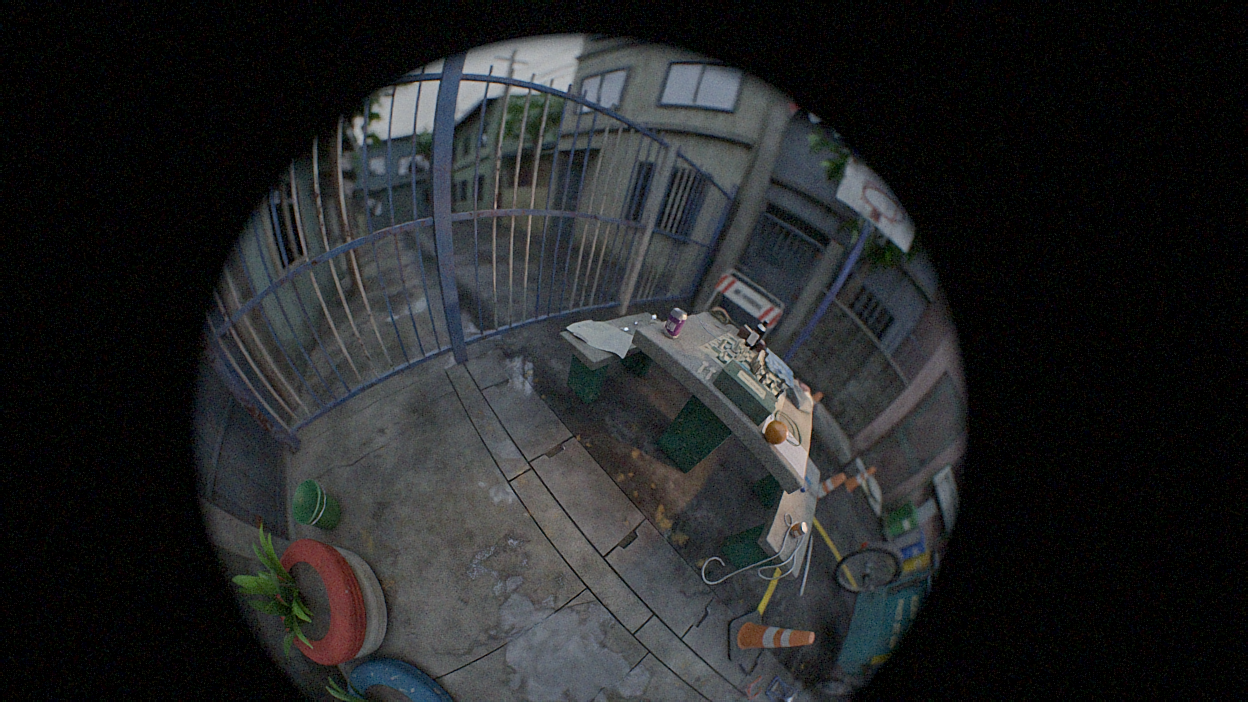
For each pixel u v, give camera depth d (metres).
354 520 0.785
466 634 0.649
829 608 0.732
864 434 1.627
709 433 1.067
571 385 1.544
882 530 1.119
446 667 0.521
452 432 1.223
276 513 0.503
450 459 1.127
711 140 1.267
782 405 0.753
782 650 0.617
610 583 0.904
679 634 0.761
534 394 1.495
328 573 0.402
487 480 1.104
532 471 1.181
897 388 1.027
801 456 0.594
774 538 0.690
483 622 0.703
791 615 0.766
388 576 0.697
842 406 1.864
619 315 2.390
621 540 1.058
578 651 0.690
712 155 1.453
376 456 1.023
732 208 1.882
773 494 1.177
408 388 1.344
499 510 1.028
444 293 1.093
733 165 1.377
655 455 1.371
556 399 1.501
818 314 1.555
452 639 0.617
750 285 2.373
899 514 0.938
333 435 1.002
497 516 1.009
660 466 1.330
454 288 1.113
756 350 1.019
